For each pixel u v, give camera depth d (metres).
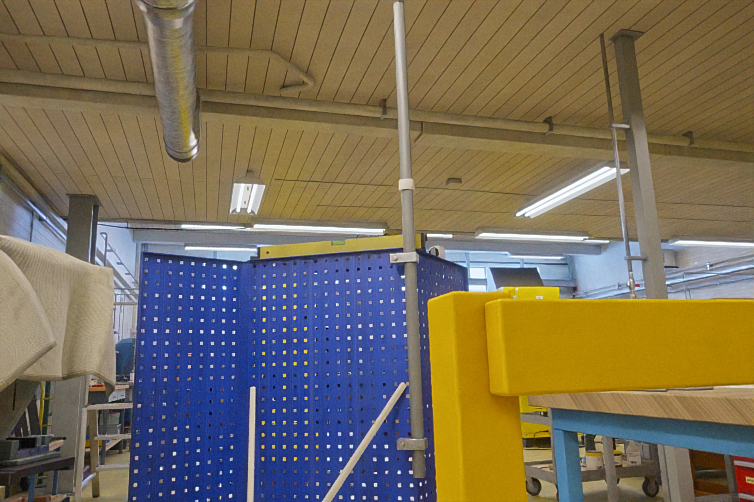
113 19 2.776
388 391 1.852
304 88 3.401
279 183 5.240
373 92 3.587
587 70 3.404
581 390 0.489
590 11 2.836
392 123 3.955
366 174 5.076
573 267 16.516
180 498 1.802
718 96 3.795
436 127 4.027
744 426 0.866
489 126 3.897
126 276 10.457
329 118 3.832
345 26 2.893
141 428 1.768
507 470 0.487
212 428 1.902
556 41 3.089
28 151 4.328
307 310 1.970
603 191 5.806
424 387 1.902
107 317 1.490
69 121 3.850
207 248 12.669
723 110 4.011
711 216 6.958
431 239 14.000
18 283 1.178
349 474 1.832
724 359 0.536
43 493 4.889
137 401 1.774
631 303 0.520
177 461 1.816
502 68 3.350
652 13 2.868
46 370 1.333
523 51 3.176
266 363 1.969
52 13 2.715
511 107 3.857
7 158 4.449
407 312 1.823
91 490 5.034
